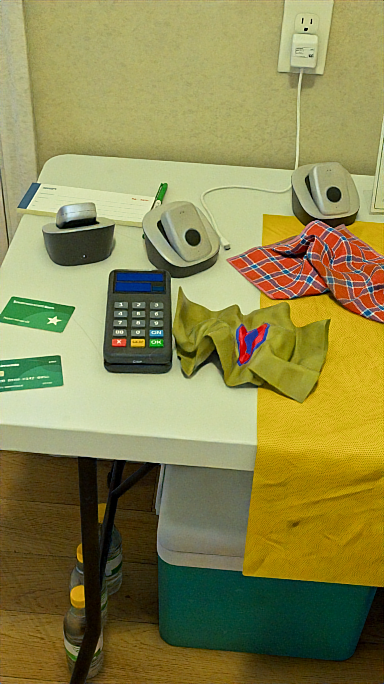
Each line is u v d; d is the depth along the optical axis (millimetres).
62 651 1538
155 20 1275
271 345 988
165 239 1159
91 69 1331
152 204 1277
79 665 1384
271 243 1224
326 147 1385
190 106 1358
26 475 1844
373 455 924
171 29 1282
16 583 1640
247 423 952
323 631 1481
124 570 1672
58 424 939
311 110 1347
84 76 1339
